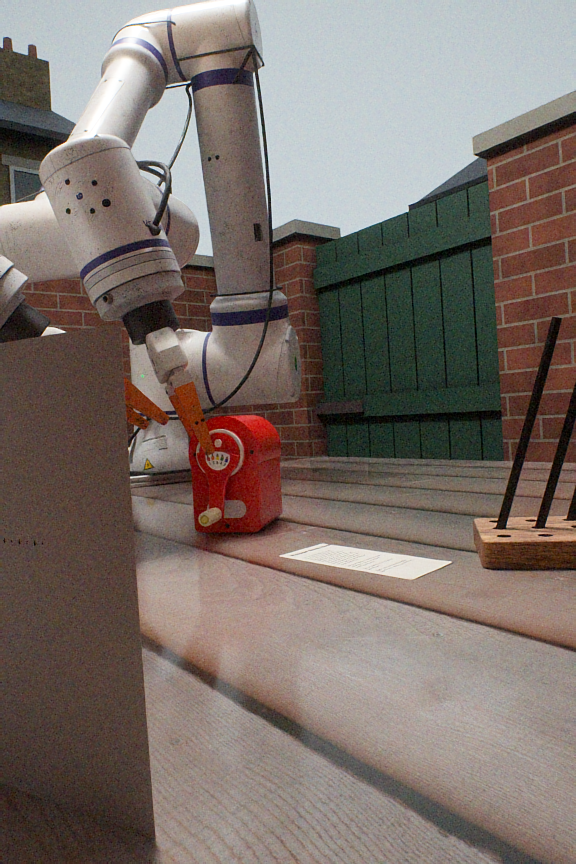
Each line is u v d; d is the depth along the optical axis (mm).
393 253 2402
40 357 187
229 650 316
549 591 381
